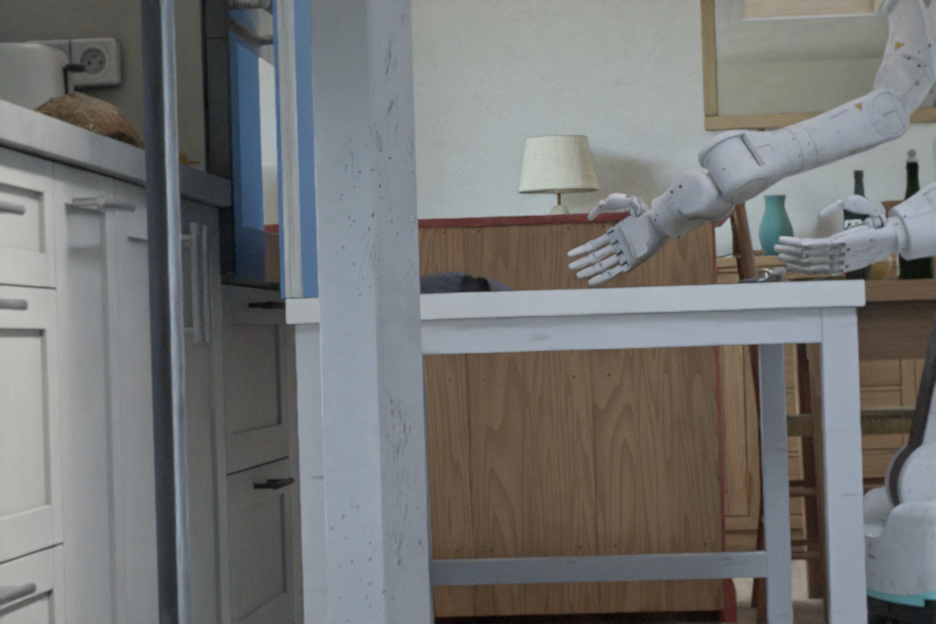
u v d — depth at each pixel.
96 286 3.008
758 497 7.179
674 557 4.670
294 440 4.440
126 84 3.798
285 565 4.310
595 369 5.459
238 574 3.890
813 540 5.727
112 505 3.034
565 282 5.465
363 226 0.956
